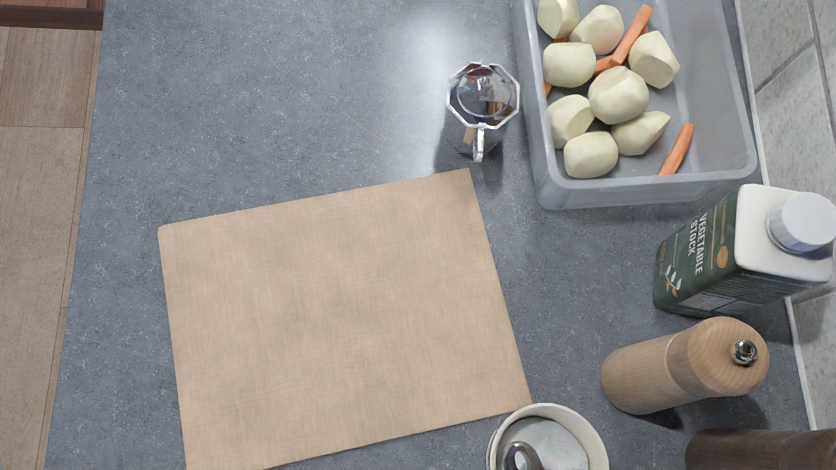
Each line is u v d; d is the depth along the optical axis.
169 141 0.613
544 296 0.588
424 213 0.600
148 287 0.574
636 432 0.559
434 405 0.553
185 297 0.569
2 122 1.587
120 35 0.641
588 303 0.588
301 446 0.540
